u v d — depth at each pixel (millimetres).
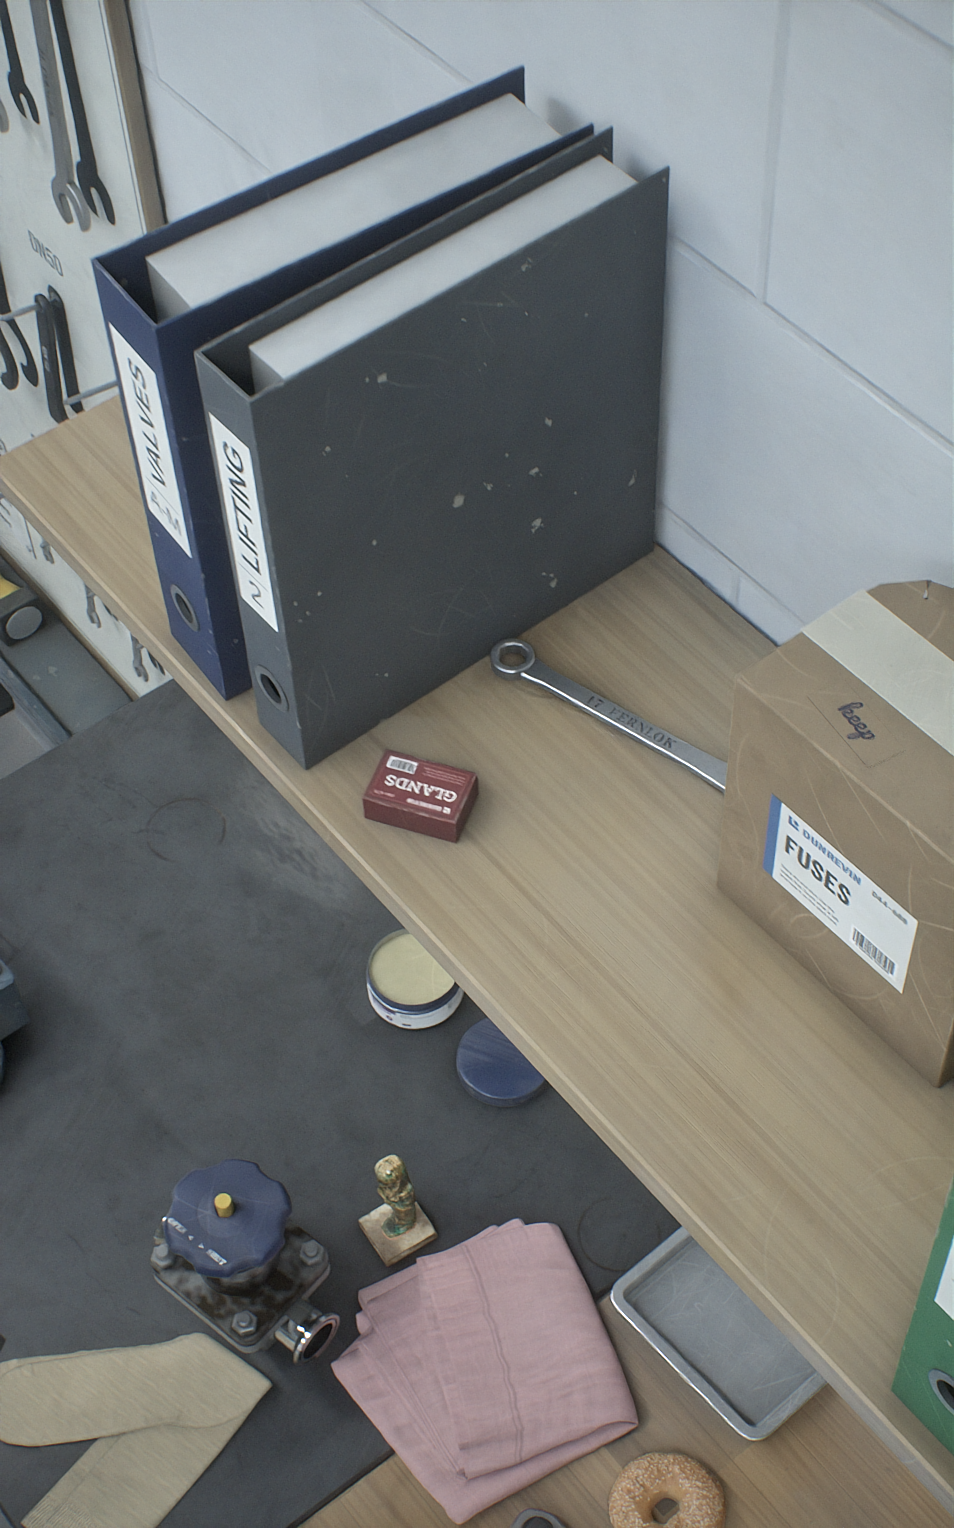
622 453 1418
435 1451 1798
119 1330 1881
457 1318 1857
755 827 1269
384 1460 1812
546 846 1376
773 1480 1784
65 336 2254
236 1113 2000
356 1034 2043
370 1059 2027
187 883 2150
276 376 1198
